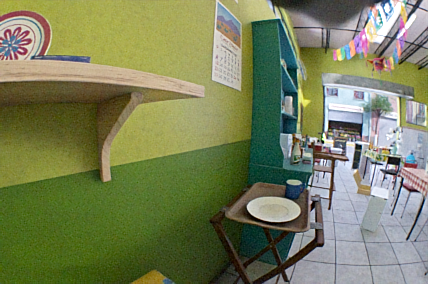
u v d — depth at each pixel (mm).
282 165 1050
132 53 367
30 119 169
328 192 2559
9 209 109
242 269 595
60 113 234
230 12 756
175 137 559
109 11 263
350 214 1708
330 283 749
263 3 1296
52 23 149
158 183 509
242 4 883
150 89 215
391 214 1326
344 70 4513
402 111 3316
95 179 324
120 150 386
